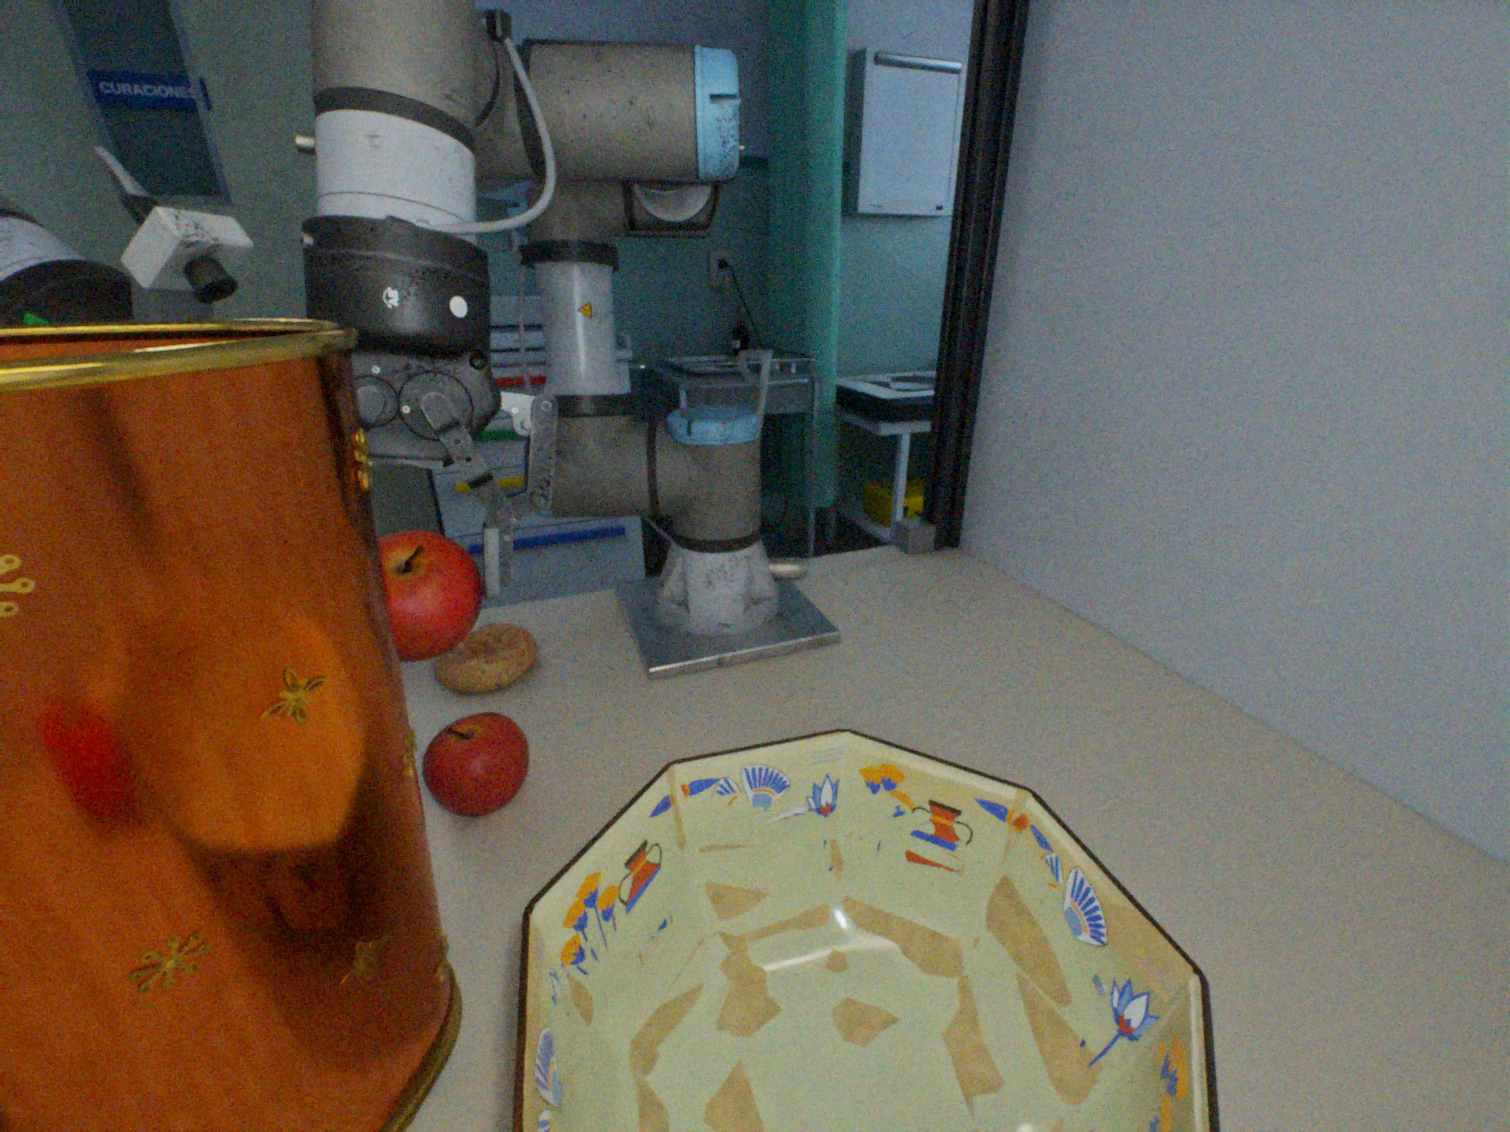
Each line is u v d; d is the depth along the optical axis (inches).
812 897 13.83
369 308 10.48
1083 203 24.61
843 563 32.97
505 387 71.38
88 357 5.07
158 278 11.31
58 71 60.07
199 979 7.20
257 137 66.67
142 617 5.85
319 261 10.47
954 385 30.92
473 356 12.15
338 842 8.41
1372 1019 12.70
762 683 23.31
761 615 25.87
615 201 21.25
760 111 87.87
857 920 13.62
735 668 24.21
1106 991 10.22
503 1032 12.55
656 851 12.39
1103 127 23.36
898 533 34.47
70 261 12.08
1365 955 13.90
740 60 84.78
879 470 116.37
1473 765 16.34
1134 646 25.38
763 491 109.75
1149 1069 9.14
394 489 83.79
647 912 12.15
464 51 10.98
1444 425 15.94
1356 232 17.00
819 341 86.70
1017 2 25.35
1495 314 14.82
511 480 74.34
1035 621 27.42
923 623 27.29
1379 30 15.96
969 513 33.66
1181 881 15.65
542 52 13.32
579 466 23.16
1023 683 23.27
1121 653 25.09
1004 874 12.47
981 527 32.93
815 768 13.63
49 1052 6.33
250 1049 7.97
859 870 13.88
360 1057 9.60
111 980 6.51
